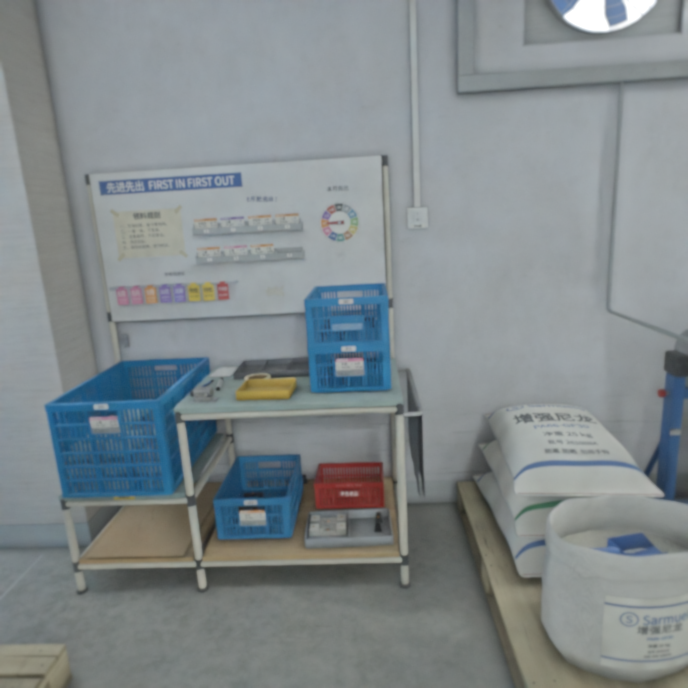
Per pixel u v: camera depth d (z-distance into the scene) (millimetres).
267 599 1971
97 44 2160
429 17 2084
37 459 2279
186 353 2451
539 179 2206
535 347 2372
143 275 2331
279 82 2163
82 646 1797
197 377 2279
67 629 1879
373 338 1946
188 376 2133
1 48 1916
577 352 2369
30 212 2040
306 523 2186
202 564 2010
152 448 2014
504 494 1976
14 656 1602
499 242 2273
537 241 2265
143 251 2306
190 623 1873
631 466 1729
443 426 2479
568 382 2403
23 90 2030
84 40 2159
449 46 2105
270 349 2429
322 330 1881
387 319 1861
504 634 1721
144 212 2267
